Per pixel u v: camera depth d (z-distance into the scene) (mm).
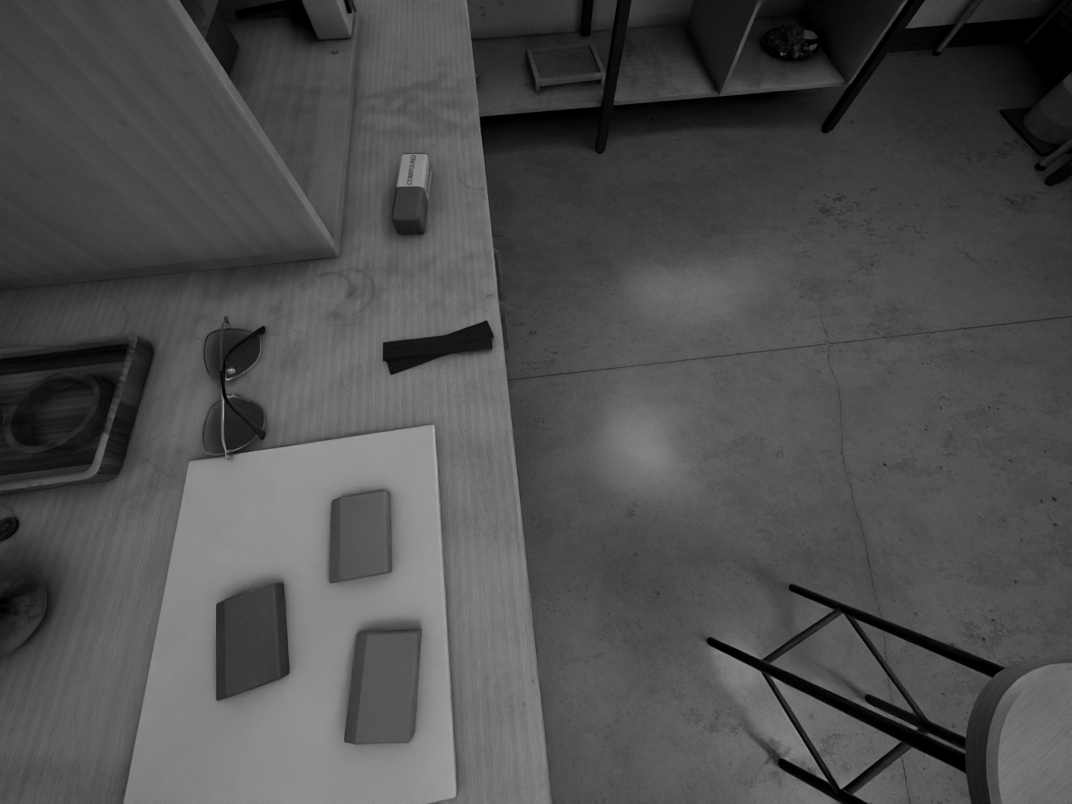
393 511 294
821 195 1660
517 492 307
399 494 299
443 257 398
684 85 1640
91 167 288
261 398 338
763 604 1063
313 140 451
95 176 294
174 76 244
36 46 223
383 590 273
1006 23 2003
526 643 266
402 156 422
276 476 305
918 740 535
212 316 372
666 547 1121
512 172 1727
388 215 421
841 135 1808
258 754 239
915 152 1760
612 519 1152
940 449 1228
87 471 292
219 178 307
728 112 1878
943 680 994
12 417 314
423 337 361
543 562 1107
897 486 1184
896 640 1029
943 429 1253
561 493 1182
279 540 287
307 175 428
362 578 276
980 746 447
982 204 1634
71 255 357
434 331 364
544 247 1558
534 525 1146
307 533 288
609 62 1446
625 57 1721
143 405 336
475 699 254
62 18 214
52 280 381
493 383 343
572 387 1319
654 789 915
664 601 1067
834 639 1030
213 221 342
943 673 1000
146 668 262
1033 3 1938
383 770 235
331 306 375
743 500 1171
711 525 1143
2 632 242
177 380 346
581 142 1801
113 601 278
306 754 238
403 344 353
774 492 1179
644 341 1387
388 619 266
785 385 1317
